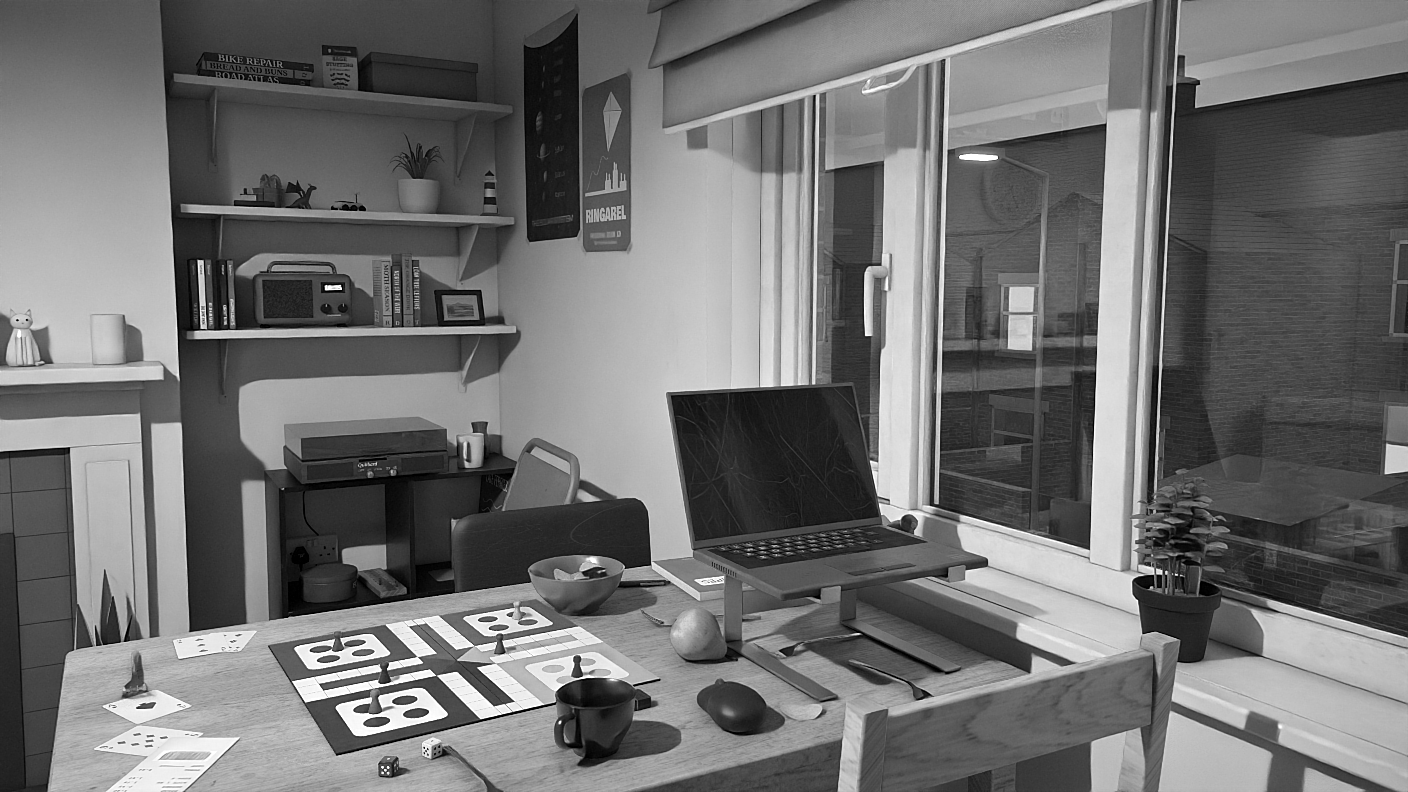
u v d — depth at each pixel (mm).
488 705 1254
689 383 2292
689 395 1492
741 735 1178
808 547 1442
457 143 3308
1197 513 1298
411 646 1458
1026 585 1596
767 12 1757
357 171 3187
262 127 3052
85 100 2552
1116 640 1353
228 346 3056
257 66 2827
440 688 1307
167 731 1194
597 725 1100
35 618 2575
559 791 1049
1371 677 1189
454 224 3198
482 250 3392
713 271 2209
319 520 3218
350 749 1138
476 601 1674
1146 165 1430
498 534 1946
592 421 2778
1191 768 1244
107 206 2590
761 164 2239
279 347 3122
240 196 3039
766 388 1557
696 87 2046
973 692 949
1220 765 1211
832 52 1658
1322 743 1068
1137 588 1295
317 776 1084
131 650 1459
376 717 1221
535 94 3036
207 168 2993
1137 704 1051
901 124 1838
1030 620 1430
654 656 1427
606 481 2713
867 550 1427
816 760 1160
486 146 3371
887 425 1931
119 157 2594
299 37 3081
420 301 3310
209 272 2806
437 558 3405
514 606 1575
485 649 1445
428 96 3048
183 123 2956
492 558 1938
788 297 2198
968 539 1735
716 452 1487
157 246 2648
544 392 3086
